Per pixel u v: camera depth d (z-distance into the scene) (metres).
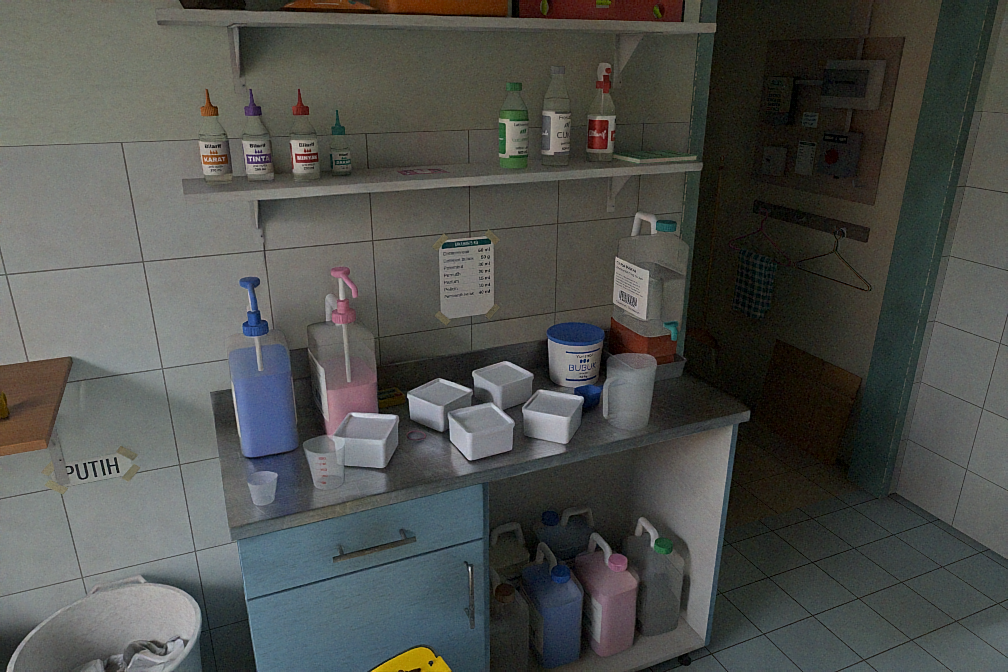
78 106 1.423
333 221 1.697
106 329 1.577
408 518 1.503
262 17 1.324
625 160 1.835
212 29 1.472
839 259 3.083
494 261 1.900
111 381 1.616
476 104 1.743
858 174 2.921
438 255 1.832
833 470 3.149
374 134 1.670
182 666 1.525
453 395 1.722
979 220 2.513
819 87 3.036
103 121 1.448
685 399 1.857
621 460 2.276
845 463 3.204
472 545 1.595
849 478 3.072
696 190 2.076
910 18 2.641
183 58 1.468
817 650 2.191
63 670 1.645
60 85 1.401
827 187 3.071
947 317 2.672
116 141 1.469
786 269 3.369
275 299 1.703
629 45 1.797
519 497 2.160
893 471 2.935
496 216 1.860
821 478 3.088
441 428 1.679
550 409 1.655
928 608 2.360
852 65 2.810
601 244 2.016
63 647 1.641
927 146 2.544
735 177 3.594
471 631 1.677
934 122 2.508
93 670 1.631
